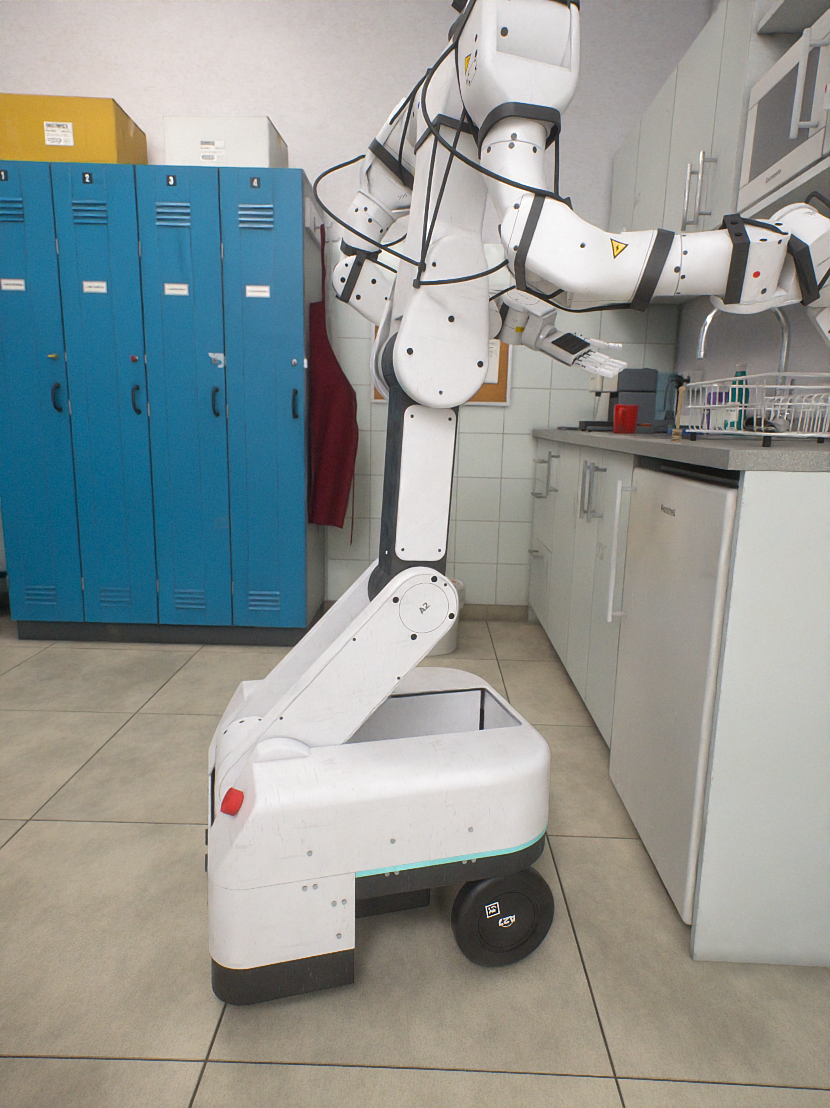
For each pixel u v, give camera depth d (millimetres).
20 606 2864
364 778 1113
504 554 3292
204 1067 1045
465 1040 1094
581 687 2177
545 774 1206
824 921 1246
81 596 2851
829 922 1246
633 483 1664
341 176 3003
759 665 1159
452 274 1114
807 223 918
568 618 2398
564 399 3151
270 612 2846
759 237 898
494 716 1462
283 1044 1081
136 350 2661
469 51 944
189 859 1516
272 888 1068
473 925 1199
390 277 3068
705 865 1231
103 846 1556
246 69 2935
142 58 2937
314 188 1201
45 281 2621
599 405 3020
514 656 2852
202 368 2668
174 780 1837
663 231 925
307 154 2990
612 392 2748
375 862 1108
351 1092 1009
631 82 2913
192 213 2564
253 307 2621
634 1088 1026
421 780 1117
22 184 2560
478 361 1153
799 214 936
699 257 914
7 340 2665
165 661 2708
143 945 1273
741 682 1166
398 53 2911
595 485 2064
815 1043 1111
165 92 2958
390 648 1221
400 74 2925
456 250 1109
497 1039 1098
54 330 2654
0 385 2697
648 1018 1144
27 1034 1094
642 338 3094
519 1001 1169
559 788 1838
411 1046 1082
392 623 1213
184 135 2624
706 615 1216
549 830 1650
